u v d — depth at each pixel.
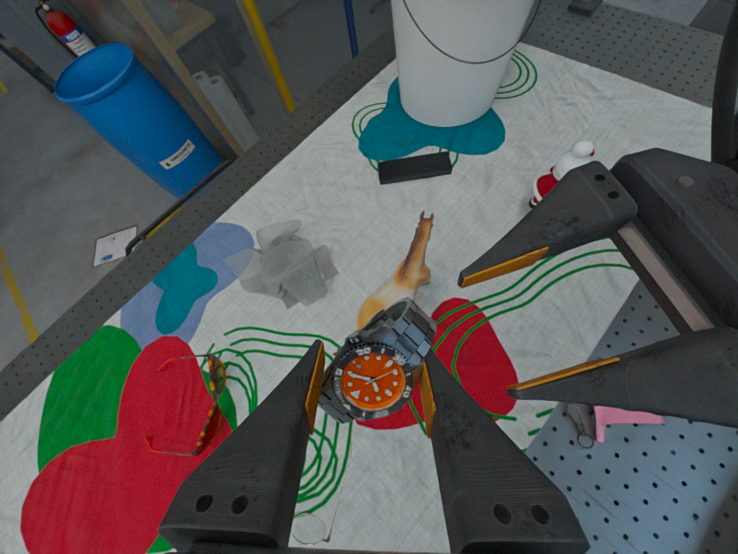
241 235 0.576
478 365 0.424
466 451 0.095
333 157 0.616
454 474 0.091
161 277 0.567
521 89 0.611
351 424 0.420
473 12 0.395
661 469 0.349
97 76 1.283
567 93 0.589
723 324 0.110
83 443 0.467
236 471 0.090
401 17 0.452
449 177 0.554
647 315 0.416
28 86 2.798
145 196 1.950
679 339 0.110
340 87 0.699
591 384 0.109
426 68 0.493
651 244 0.126
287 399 0.116
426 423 0.126
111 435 0.465
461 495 0.085
